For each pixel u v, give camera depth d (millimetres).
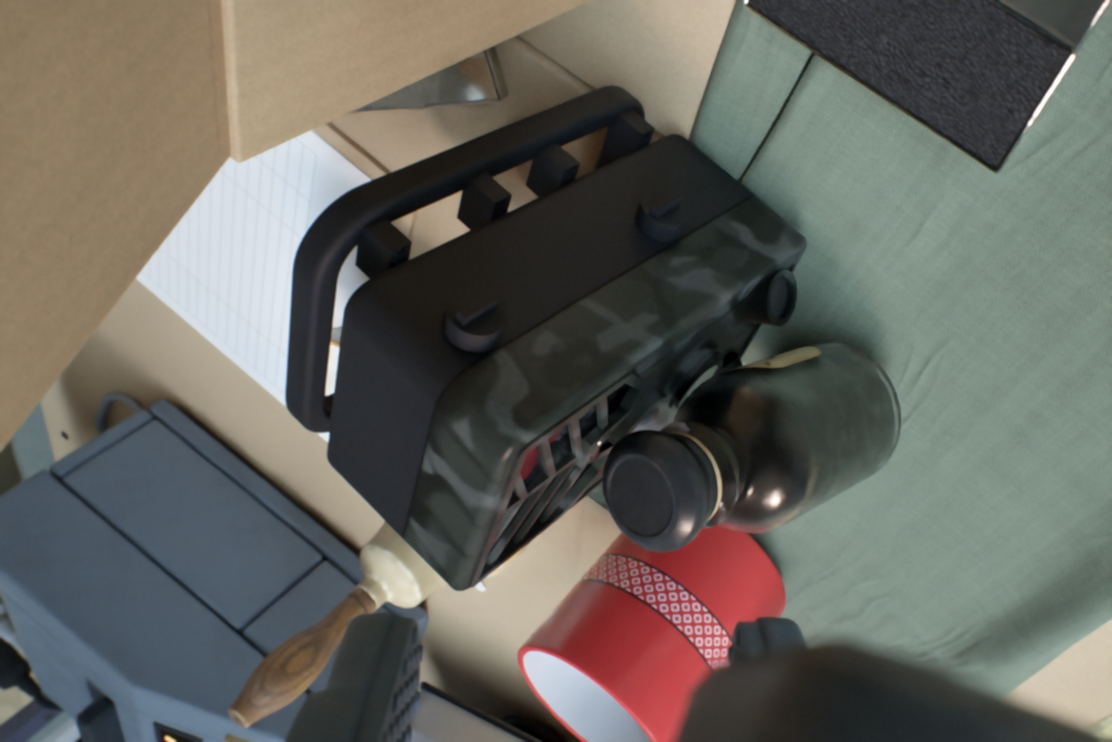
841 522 411
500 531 286
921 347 343
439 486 269
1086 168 280
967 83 272
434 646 699
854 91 304
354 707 137
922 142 302
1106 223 285
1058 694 402
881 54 283
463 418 246
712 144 344
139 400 741
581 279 282
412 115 418
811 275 351
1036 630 371
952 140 282
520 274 275
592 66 355
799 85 313
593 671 382
